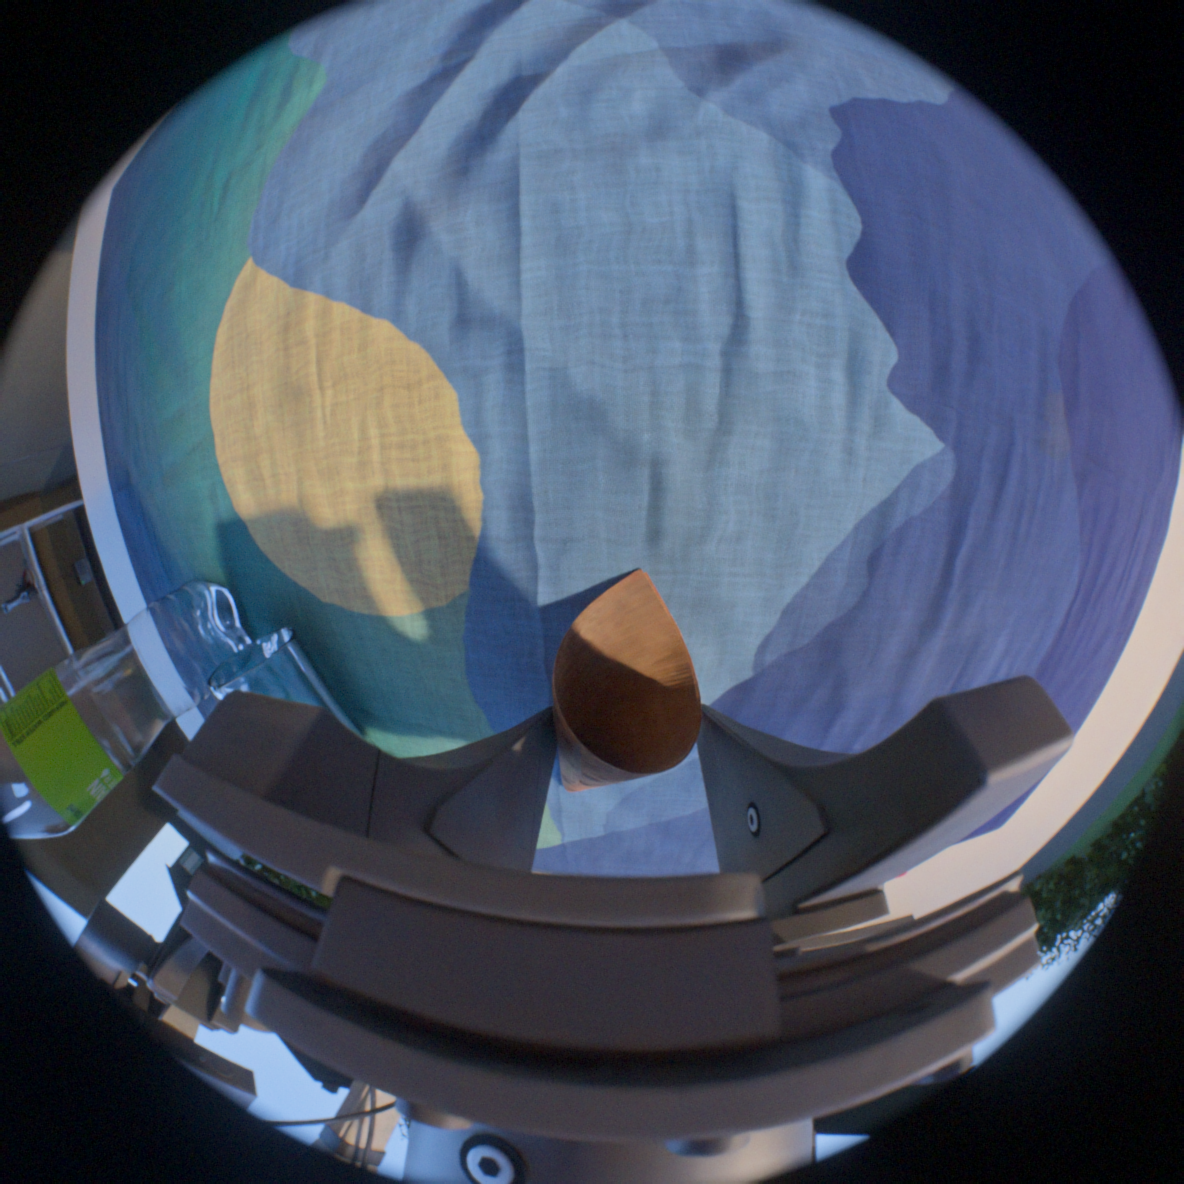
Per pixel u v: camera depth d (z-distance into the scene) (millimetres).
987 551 93
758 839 64
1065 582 85
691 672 124
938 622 108
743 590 117
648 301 86
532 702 151
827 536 105
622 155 66
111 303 90
